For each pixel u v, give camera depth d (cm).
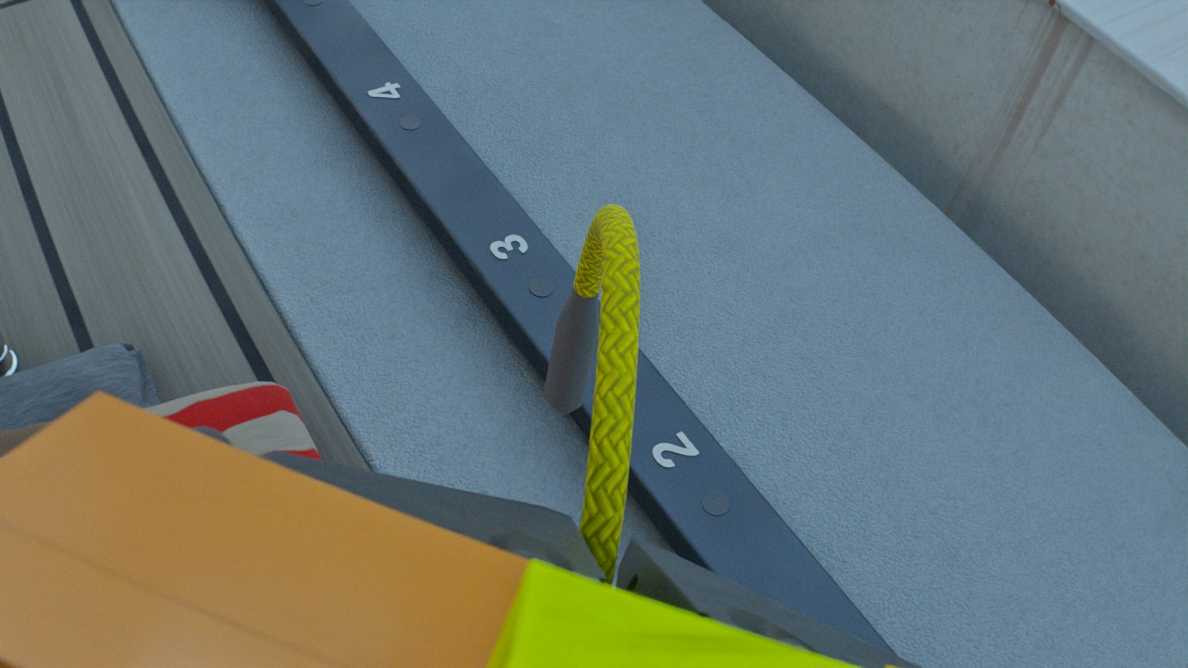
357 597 6.2
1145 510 36.7
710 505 31.9
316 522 6.8
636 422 33.6
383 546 6.8
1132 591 34.2
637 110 47.6
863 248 43.8
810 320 40.5
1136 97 41.4
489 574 7.0
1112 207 44.3
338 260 38.9
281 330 36.3
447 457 33.9
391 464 33.4
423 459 33.7
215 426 29.5
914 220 45.6
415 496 9.8
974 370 40.1
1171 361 44.2
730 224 43.5
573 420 35.7
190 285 36.9
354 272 38.6
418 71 47.2
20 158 39.8
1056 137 45.6
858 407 38.0
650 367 35.2
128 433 6.8
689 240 42.4
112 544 5.6
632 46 51.0
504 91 47.1
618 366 13.3
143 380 33.3
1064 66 43.9
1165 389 45.0
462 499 11.0
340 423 34.2
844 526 34.4
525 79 47.9
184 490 6.5
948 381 39.5
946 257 44.3
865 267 43.0
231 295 36.9
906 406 38.3
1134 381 46.4
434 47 48.6
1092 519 36.0
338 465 9.8
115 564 5.5
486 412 35.4
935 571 33.7
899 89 52.6
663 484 32.2
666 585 10.7
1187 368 43.6
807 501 34.9
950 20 48.2
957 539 34.7
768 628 9.8
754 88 50.2
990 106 48.1
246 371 34.9
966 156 50.5
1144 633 33.1
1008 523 35.4
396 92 42.7
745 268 41.9
